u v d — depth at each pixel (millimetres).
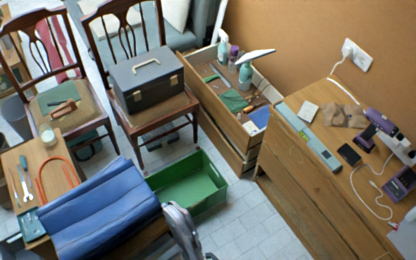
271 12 1886
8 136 2263
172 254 1146
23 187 1408
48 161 1499
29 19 1617
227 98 2094
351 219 1284
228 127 1911
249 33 2192
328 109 1468
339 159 1332
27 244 1263
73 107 1801
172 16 2202
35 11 1602
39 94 1908
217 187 2052
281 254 1839
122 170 1118
